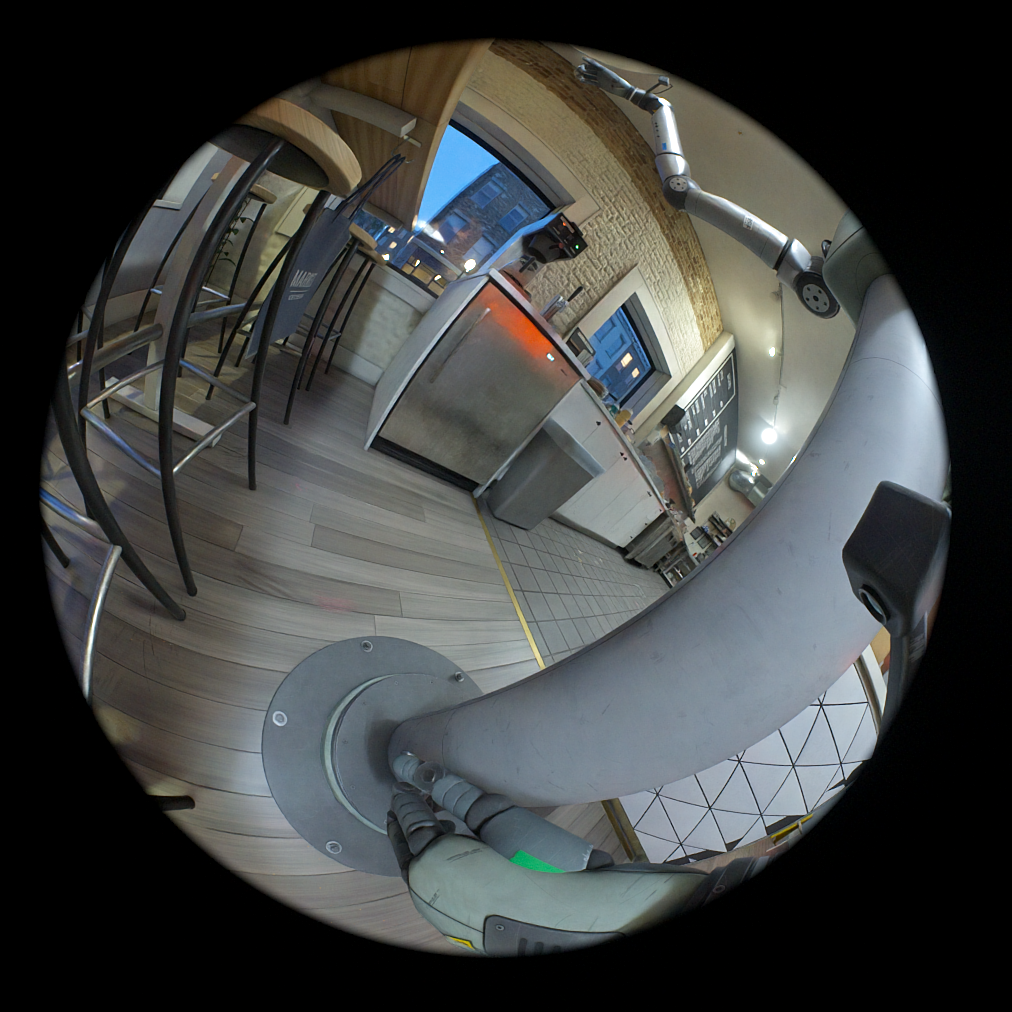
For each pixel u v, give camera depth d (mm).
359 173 134
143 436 248
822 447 77
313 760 209
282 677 307
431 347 860
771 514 104
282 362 997
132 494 191
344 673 376
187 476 355
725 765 253
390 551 765
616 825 331
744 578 99
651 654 123
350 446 988
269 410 738
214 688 187
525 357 1005
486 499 1569
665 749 82
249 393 693
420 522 977
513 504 1402
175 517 191
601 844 260
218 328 696
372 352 1496
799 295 155
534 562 1392
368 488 897
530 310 849
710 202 161
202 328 589
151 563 194
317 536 602
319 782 183
